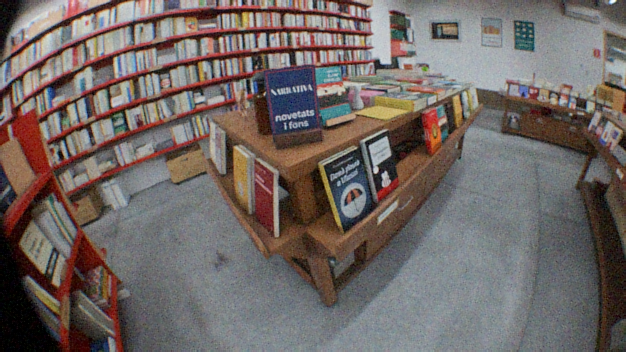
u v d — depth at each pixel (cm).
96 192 113.4
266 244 52.0
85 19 58.7
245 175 61.3
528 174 174.7
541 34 301.5
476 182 177.5
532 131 253.6
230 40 211.4
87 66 87.7
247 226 52.5
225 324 65.6
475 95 191.5
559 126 216.3
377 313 79.4
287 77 54.6
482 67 438.4
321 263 70.0
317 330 71.0
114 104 120.3
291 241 55.0
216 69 206.8
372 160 66.7
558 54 286.9
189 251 107.9
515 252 95.6
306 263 99.1
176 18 164.0
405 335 65.8
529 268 80.5
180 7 155.6
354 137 63.4
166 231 120.9
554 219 108.3
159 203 154.0
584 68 245.1
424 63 505.3
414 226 136.8
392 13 473.0
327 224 60.3
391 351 58.8
